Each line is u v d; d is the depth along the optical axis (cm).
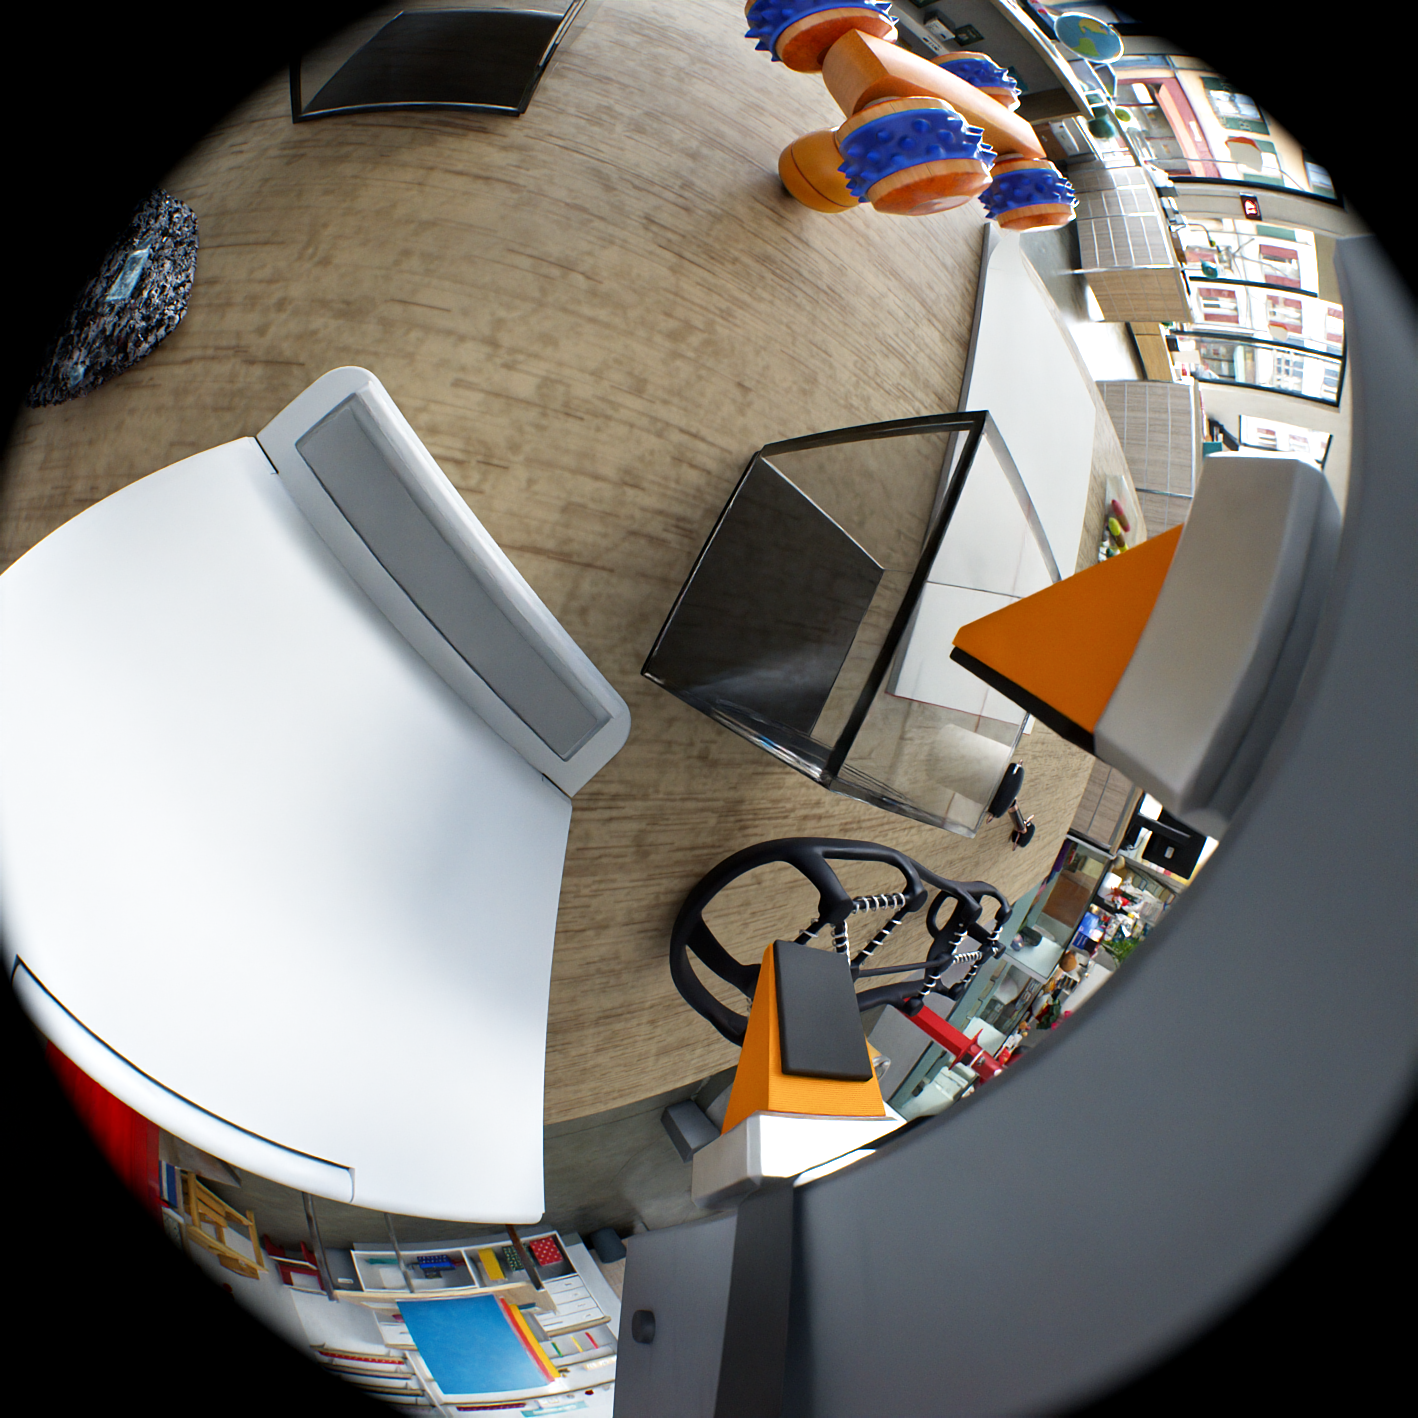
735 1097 6.1
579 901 14.1
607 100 5.6
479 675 10.3
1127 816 202.0
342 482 6.9
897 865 17.5
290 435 5.7
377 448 7.2
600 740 12.5
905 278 14.0
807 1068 5.7
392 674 7.9
